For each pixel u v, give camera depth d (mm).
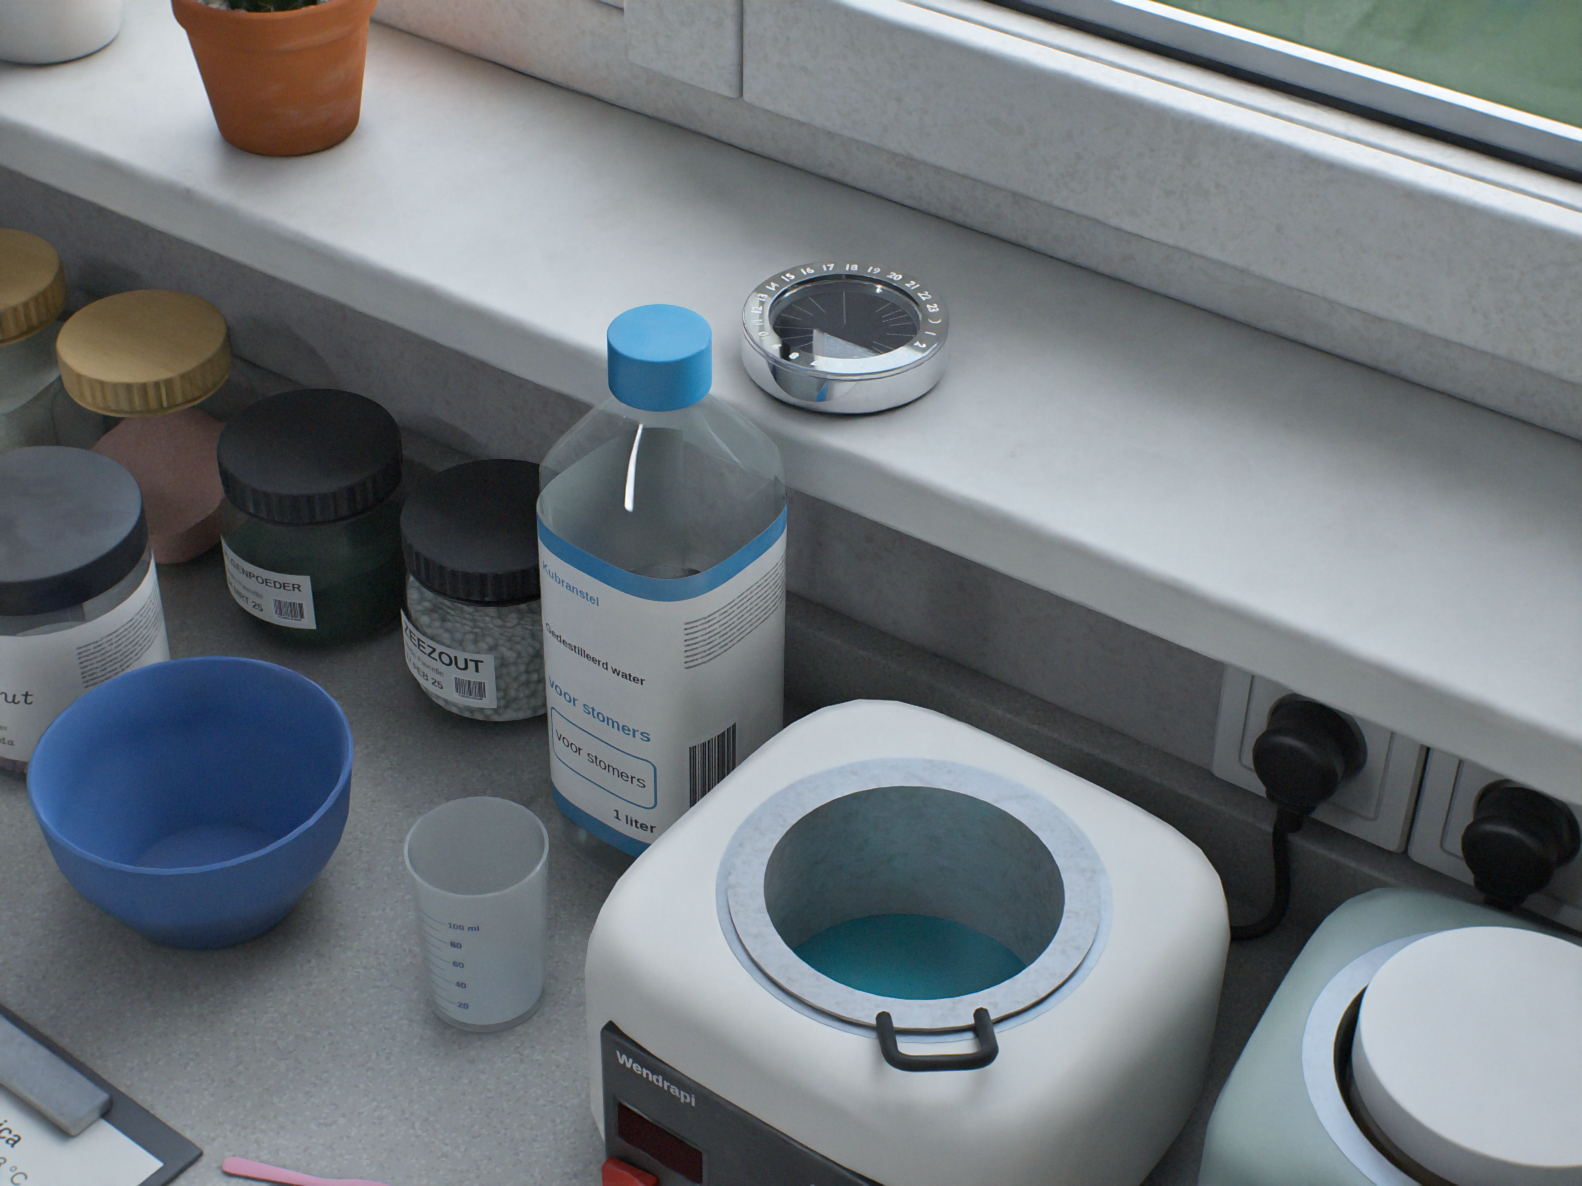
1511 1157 838
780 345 1057
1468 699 936
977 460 1036
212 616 1238
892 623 1164
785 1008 892
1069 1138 875
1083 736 1117
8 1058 1019
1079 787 976
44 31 1247
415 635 1161
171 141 1212
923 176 1161
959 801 974
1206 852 1104
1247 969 1079
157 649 1151
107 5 1261
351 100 1203
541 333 1102
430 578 1138
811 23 1123
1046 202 1105
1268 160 1034
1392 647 954
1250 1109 878
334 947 1080
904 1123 860
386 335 1251
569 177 1194
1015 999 894
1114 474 1031
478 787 1153
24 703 1119
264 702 1111
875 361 1049
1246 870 1097
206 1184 988
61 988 1061
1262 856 1087
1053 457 1038
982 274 1138
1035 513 1011
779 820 958
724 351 1090
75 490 1126
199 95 1245
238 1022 1049
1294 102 1052
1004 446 1043
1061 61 1074
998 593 1119
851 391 1047
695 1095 900
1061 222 1133
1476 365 1057
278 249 1165
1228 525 1007
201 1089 1023
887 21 1102
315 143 1201
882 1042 868
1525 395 1052
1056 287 1131
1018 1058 877
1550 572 988
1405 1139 858
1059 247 1141
